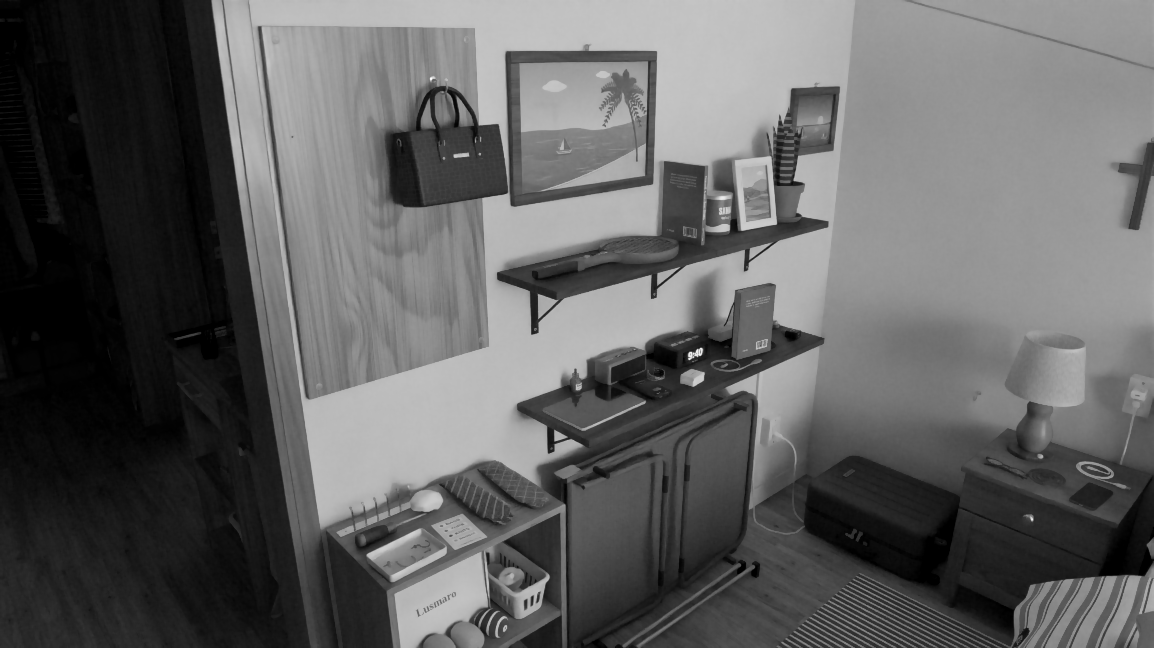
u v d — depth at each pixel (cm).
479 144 170.5
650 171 223.6
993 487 234.4
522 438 218.8
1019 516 230.2
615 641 244.8
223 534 285.3
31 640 242.5
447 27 170.5
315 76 151.9
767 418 303.8
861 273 299.8
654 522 251.8
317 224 160.1
